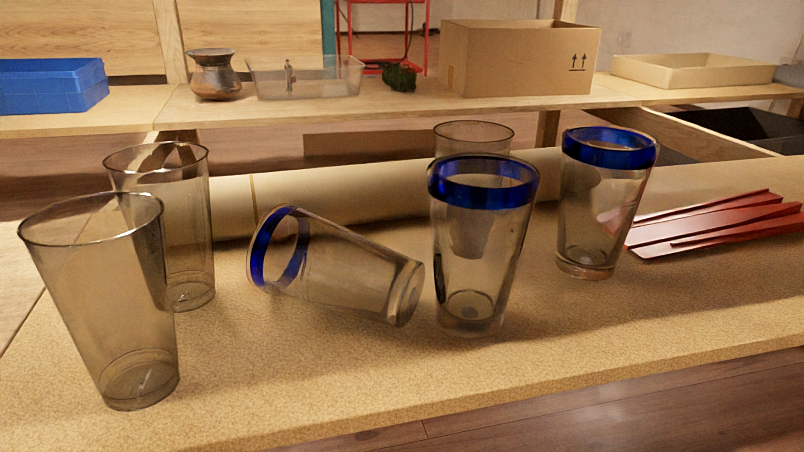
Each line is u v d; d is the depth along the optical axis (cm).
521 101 130.4
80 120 107.6
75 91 110.7
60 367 41.3
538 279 54.4
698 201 74.1
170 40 138.0
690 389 88.5
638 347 44.7
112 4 219.1
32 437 35.2
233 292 51.3
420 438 78.3
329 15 243.0
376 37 553.2
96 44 224.1
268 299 50.3
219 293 51.1
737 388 88.9
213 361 42.3
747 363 94.7
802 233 65.3
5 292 50.7
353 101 127.4
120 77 255.7
